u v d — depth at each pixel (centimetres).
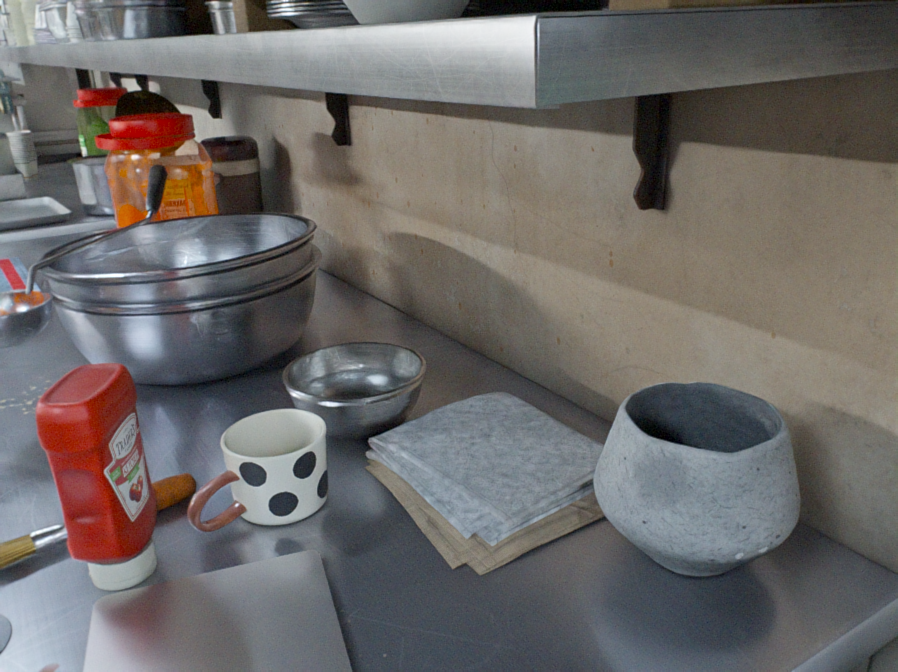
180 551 63.9
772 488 52.8
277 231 111.7
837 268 57.6
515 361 95.9
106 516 55.7
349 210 126.9
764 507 52.6
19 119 248.6
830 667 52.9
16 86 276.9
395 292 119.5
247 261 87.9
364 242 124.8
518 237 89.7
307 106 131.6
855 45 34.6
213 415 87.0
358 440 80.3
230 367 92.3
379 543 63.8
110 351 88.7
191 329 87.0
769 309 63.3
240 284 88.2
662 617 54.7
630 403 59.4
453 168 98.0
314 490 67.1
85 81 303.4
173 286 84.8
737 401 60.6
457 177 97.7
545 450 72.4
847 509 61.5
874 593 56.4
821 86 55.6
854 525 61.3
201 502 63.1
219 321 87.8
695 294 69.4
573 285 83.3
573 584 58.2
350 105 118.1
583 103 75.9
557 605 56.2
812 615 54.5
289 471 64.6
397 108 106.4
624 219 74.7
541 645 52.6
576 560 60.9
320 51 38.9
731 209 64.2
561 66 26.2
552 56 25.9
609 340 80.4
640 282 74.8
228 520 65.5
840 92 54.5
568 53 26.2
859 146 54.3
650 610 55.4
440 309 108.8
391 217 115.0
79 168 188.7
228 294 87.1
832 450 61.4
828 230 57.5
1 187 202.8
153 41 65.2
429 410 86.2
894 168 52.6
